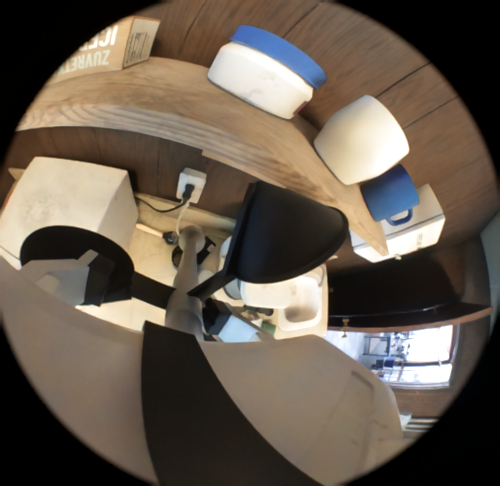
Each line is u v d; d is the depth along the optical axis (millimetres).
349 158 105
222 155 84
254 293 322
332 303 1706
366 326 691
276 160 85
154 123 56
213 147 77
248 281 74
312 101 157
